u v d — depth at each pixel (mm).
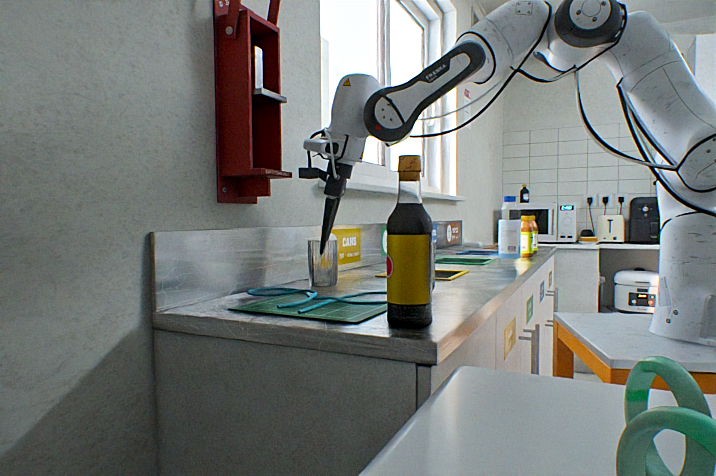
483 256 1841
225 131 934
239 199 992
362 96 999
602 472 290
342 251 1382
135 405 782
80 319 695
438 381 635
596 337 918
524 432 344
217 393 754
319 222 1297
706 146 810
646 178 3433
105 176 727
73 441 689
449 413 378
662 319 926
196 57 889
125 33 754
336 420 664
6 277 607
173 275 827
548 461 303
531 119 3745
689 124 847
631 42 902
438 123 2540
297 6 1185
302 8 1205
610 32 874
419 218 666
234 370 737
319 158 1291
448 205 2441
